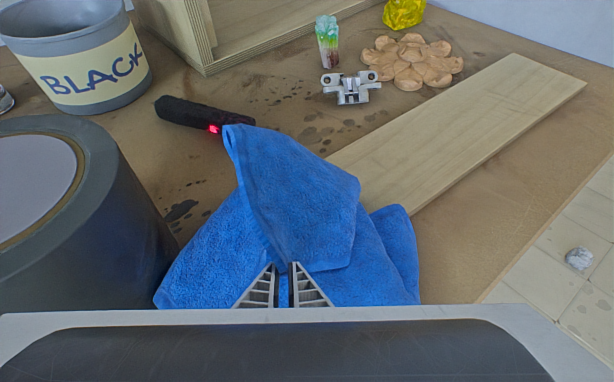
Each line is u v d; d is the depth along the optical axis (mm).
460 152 299
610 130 325
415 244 245
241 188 176
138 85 376
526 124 321
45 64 316
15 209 153
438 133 316
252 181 181
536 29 462
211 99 377
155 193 290
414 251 235
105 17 389
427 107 342
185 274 201
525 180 288
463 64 409
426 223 262
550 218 262
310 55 433
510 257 241
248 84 394
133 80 367
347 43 451
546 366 69
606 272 1110
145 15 460
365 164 293
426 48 415
